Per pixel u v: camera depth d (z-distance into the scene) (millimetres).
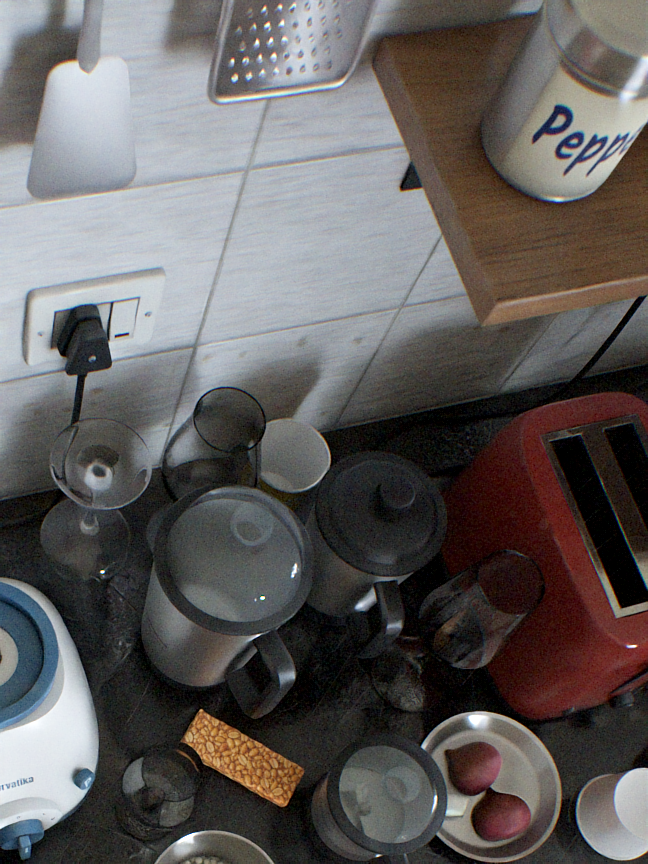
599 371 1265
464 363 1145
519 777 1122
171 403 1042
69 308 843
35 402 970
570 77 598
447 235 676
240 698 1015
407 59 686
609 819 1075
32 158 649
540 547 996
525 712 1114
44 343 876
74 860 1035
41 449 1050
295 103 725
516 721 1138
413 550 985
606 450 1008
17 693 885
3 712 869
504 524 1036
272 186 795
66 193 679
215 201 792
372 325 1018
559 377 1248
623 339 1205
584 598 967
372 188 831
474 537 1089
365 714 1116
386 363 1095
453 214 665
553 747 1137
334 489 990
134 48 644
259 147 753
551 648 1021
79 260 808
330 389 1111
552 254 664
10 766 907
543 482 990
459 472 1204
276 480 1159
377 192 837
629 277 668
